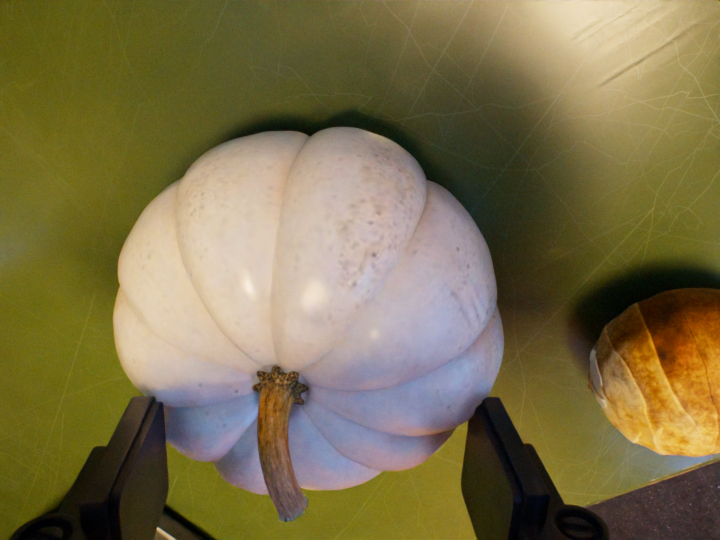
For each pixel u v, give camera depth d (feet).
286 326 0.425
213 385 0.494
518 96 0.556
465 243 0.478
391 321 0.434
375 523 0.861
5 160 0.647
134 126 0.612
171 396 0.506
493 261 0.640
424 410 0.476
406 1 0.528
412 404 0.472
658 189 0.583
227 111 0.594
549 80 0.546
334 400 0.482
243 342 0.448
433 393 0.473
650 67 0.532
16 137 0.633
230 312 0.435
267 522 0.887
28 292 0.730
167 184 0.639
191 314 0.470
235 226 0.431
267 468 0.441
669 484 4.758
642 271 0.626
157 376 0.500
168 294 0.470
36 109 0.615
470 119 0.571
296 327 0.423
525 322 0.672
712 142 0.556
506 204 0.608
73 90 0.601
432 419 0.484
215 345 0.480
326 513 0.863
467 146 0.584
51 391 0.806
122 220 0.667
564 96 0.551
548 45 0.532
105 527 0.391
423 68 0.553
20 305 0.741
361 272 0.420
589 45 0.528
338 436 0.499
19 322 0.754
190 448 0.518
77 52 0.582
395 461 0.517
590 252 0.623
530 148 0.578
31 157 0.642
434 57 0.548
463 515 0.833
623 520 5.005
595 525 0.405
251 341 0.447
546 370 0.700
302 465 0.511
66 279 0.714
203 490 0.868
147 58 0.577
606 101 0.549
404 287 0.437
